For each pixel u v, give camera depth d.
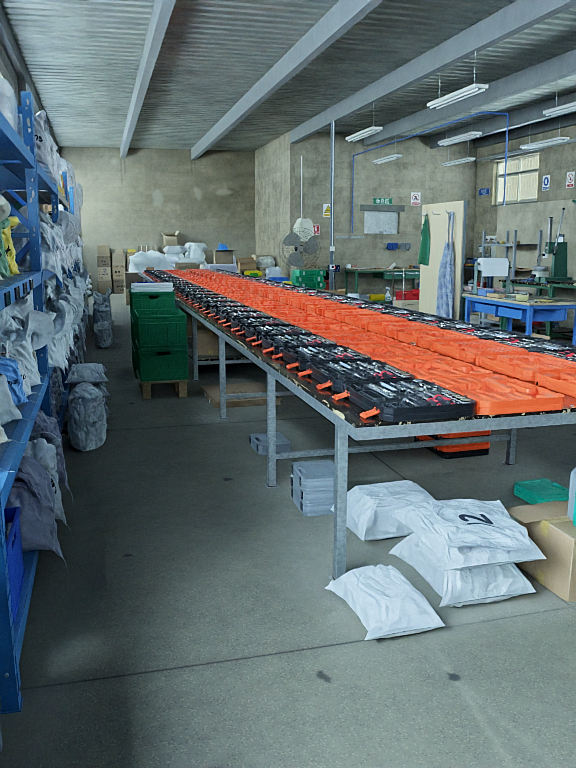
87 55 9.327
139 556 2.985
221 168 19.118
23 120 3.428
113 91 11.533
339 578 2.599
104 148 18.261
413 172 16.647
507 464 4.207
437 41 8.669
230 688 2.091
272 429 3.778
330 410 2.455
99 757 1.797
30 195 3.502
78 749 1.826
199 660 2.234
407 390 2.496
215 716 1.964
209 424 5.169
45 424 3.356
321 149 15.988
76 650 2.284
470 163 16.970
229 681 2.125
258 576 2.807
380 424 2.233
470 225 17.276
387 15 7.676
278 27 8.125
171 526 3.305
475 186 17.116
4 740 1.854
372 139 15.657
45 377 3.567
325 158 16.050
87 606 2.567
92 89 11.359
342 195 16.315
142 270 15.085
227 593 2.669
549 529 2.661
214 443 4.679
